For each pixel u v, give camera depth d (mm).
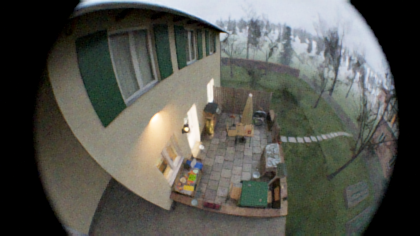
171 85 2603
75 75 471
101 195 2632
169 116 2760
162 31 1648
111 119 1153
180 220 2923
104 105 1002
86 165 2220
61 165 1013
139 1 446
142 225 2503
